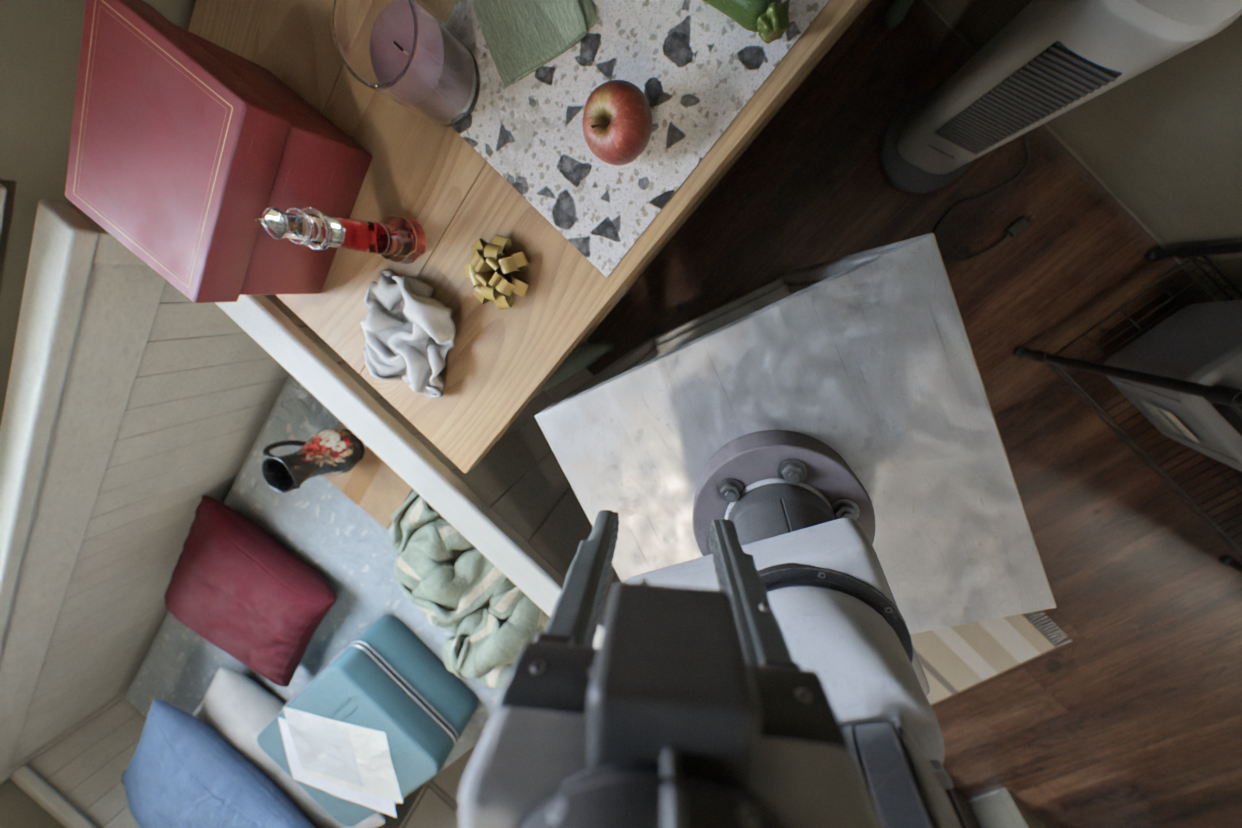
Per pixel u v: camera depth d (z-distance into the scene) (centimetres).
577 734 8.7
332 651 107.8
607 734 7.4
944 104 71.3
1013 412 103.7
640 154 35.8
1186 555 103.6
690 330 101.5
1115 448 100.8
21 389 53.1
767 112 36.4
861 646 20.5
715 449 43.2
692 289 113.1
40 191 46.4
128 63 33.3
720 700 7.3
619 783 6.8
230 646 97.4
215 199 35.0
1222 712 111.8
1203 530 101.3
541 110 39.3
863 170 97.1
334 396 54.7
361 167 44.1
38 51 39.6
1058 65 51.0
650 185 38.9
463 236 44.6
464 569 74.4
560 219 41.6
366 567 96.1
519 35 37.4
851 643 20.7
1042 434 103.5
